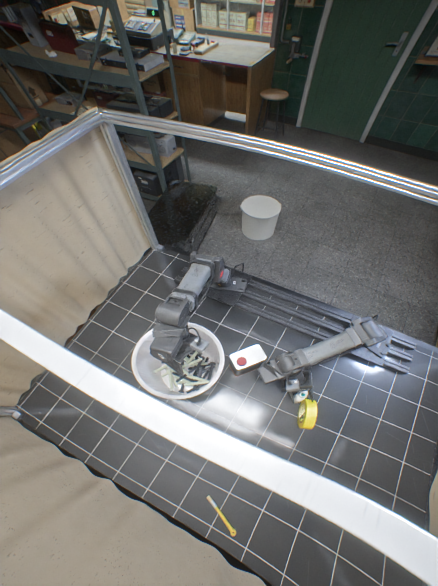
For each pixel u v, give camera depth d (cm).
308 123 334.8
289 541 78.9
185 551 71.4
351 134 322.3
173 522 142.3
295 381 81.4
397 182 51.8
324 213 258.2
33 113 218.2
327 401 100.4
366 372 105.2
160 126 65.8
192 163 303.5
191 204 219.6
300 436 94.5
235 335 115.1
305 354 75.1
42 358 33.5
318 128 334.9
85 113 70.6
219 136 61.5
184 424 29.5
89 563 53.8
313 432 95.0
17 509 57.7
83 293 111.4
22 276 79.3
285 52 275.8
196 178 288.7
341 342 71.9
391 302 208.8
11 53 174.6
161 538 71.6
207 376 106.6
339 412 98.1
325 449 91.8
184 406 101.3
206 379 106.0
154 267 133.2
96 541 60.2
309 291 215.8
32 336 35.1
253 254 234.8
